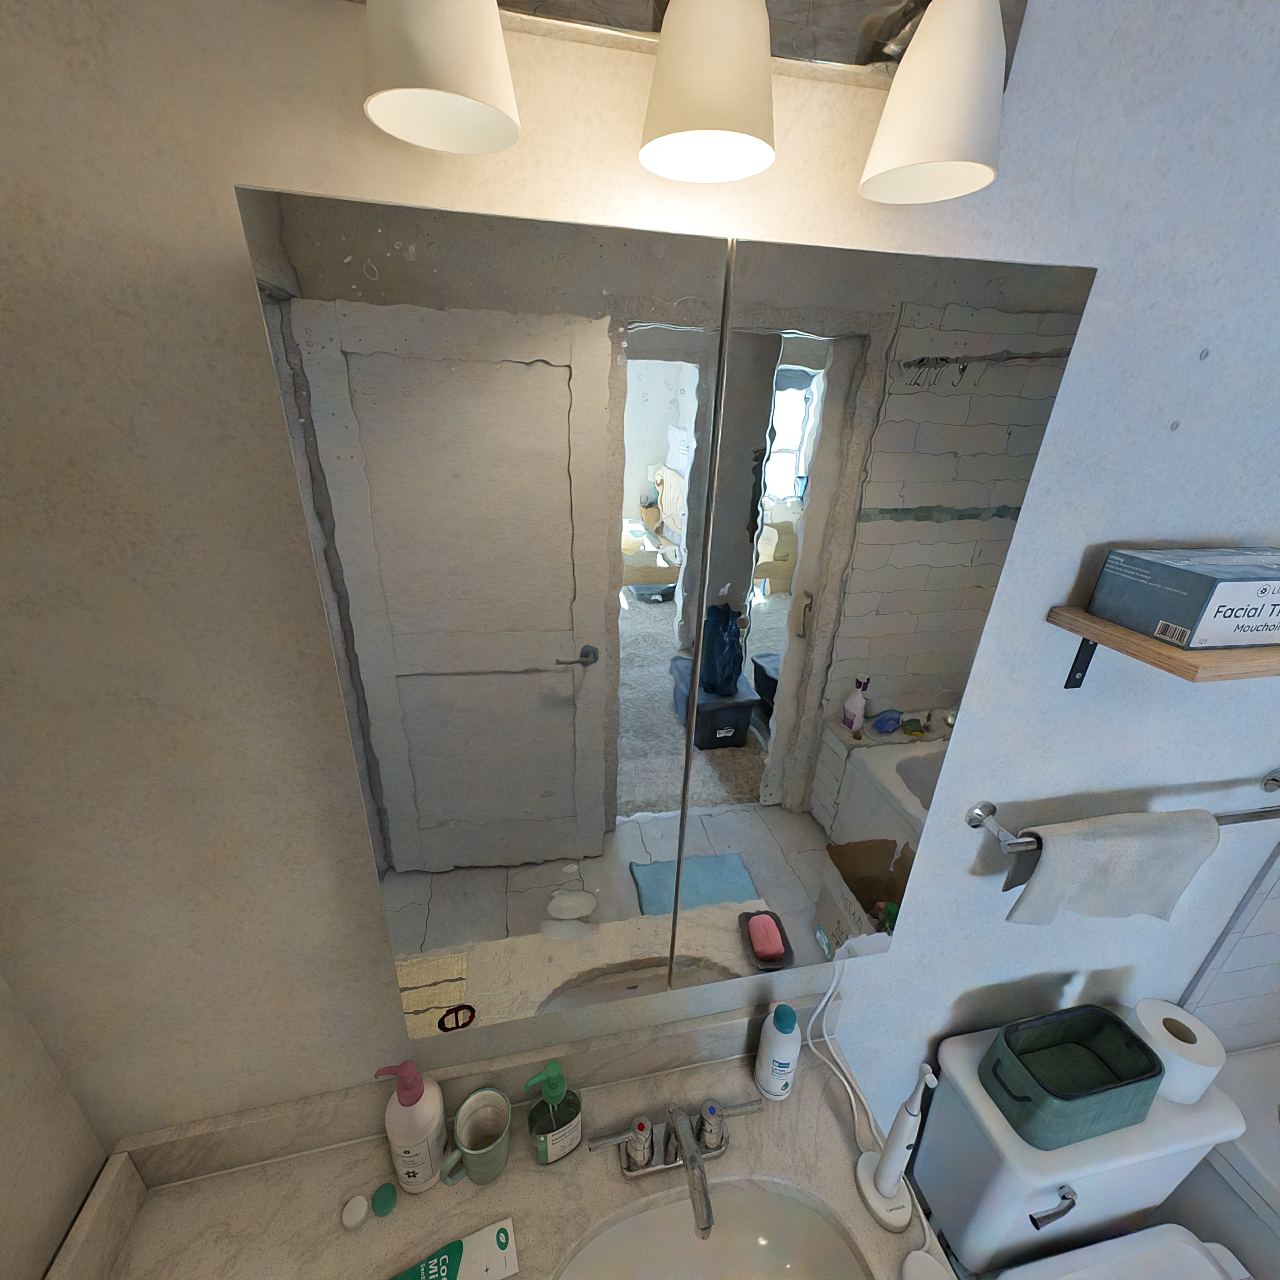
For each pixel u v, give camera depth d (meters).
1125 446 0.642
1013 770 0.821
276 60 0.386
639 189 0.454
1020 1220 0.966
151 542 0.483
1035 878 0.789
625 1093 0.880
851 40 0.427
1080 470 0.642
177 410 0.450
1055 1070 1.013
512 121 0.353
